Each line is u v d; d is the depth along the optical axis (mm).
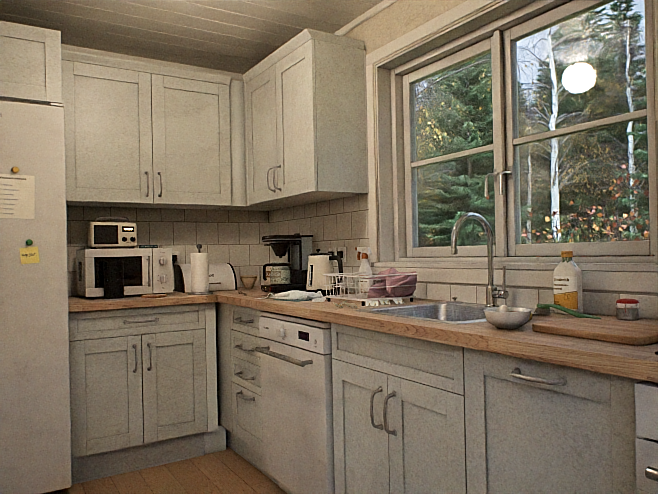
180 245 3579
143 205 3281
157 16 2874
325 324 2108
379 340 1852
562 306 1744
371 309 2081
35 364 2529
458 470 1546
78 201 2969
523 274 2052
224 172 3393
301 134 2821
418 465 1704
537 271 1999
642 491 1066
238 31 3090
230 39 3202
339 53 2790
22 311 2504
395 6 2683
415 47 2566
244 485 2680
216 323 3190
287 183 2945
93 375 2743
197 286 3110
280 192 3017
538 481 1329
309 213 3428
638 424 1071
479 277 2237
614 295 1760
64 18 2874
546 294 1976
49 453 2554
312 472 2197
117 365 2804
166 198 3200
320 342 2119
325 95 2741
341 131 2789
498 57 2295
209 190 3348
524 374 1350
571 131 2044
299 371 2276
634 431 1120
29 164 2528
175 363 2963
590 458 1212
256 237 3868
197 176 3309
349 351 2023
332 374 2111
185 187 3269
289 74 2922
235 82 3471
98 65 3013
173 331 2961
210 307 3066
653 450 1047
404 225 2863
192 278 3123
